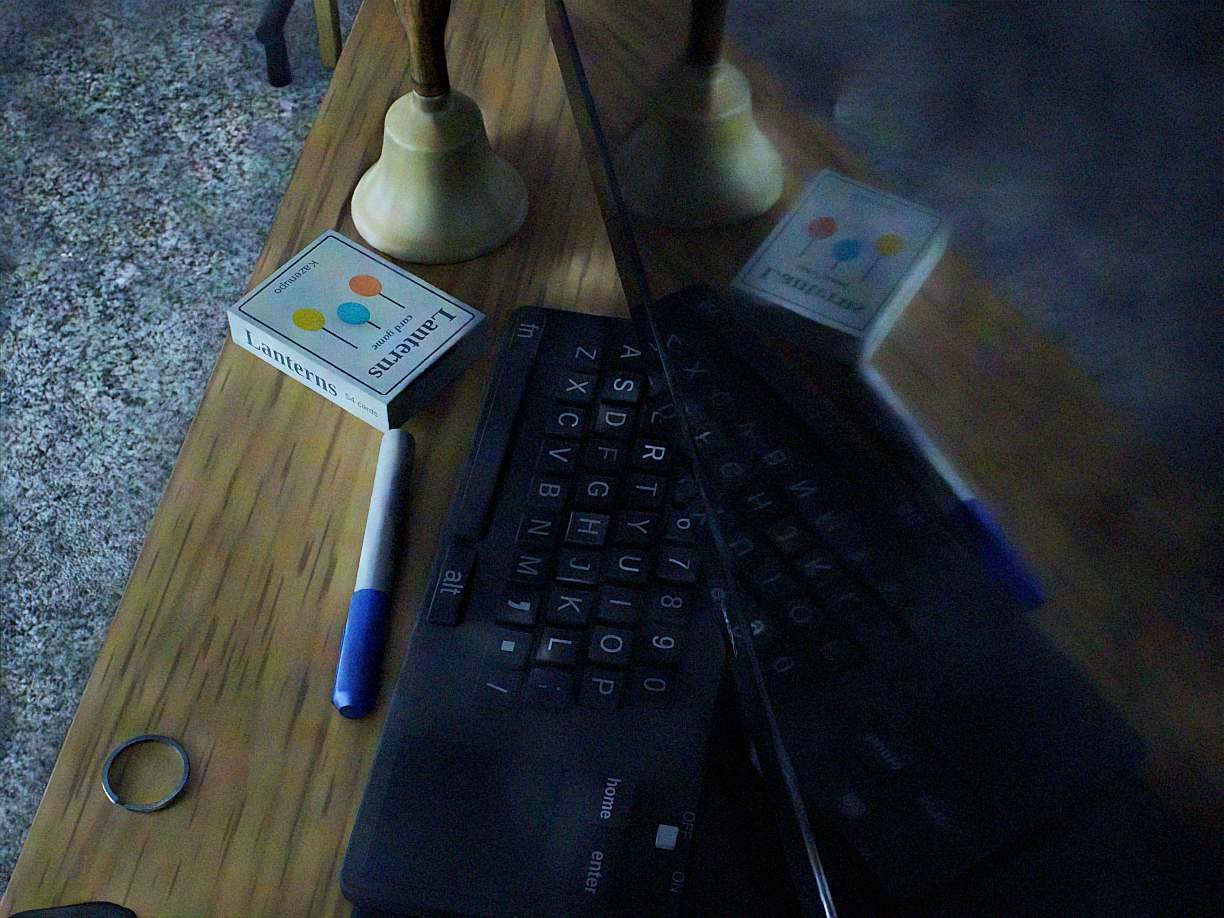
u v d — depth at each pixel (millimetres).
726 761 679
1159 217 275
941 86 361
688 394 670
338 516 770
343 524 767
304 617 737
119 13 2210
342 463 788
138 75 2134
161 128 2073
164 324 1877
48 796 683
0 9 2214
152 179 2018
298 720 706
